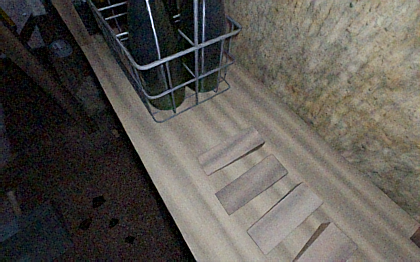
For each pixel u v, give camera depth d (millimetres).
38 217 768
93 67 494
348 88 311
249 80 480
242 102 443
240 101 445
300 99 404
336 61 306
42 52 1366
